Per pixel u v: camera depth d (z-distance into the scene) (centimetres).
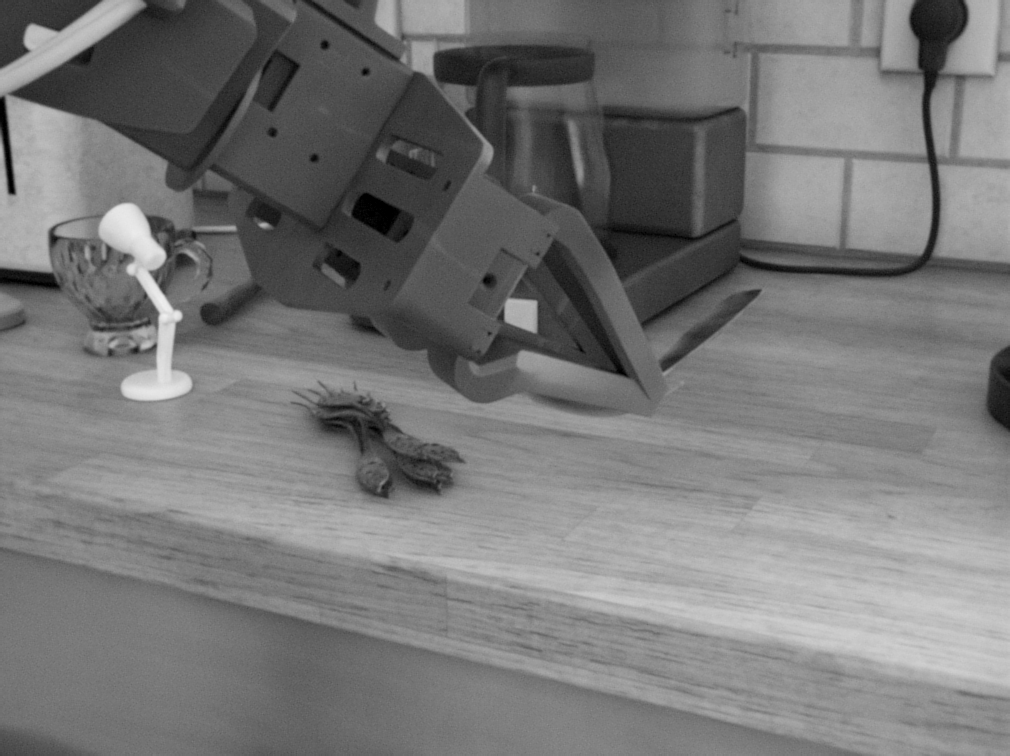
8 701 75.3
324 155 34.9
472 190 30.1
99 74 31.2
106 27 29.4
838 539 60.9
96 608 70.4
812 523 62.5
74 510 66.7
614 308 37.7
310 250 35.4
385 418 74.8
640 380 40.0
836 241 110.1
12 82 28.8
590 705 58.8
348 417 73.7
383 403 74.9
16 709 75.2
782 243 112.1
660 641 54.5
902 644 52.2
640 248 95.6
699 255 97.6
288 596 62.2
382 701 63.7
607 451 71.0
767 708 53.2
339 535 61.7
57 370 84.4
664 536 61.3
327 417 73.0
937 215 103.7
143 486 67.2
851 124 107.2
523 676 59.9
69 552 67.6
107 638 70.6
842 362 84.6
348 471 68.8
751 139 111.1
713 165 97.6
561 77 86.6
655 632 54.5
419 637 59.6
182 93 31.8
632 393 40.0
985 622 53.7
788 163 110.1
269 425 75.0
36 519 68.0
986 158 103.6
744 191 112.2
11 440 73.2
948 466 68.7
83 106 31.5
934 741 50.6
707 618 54.2
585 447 71.6
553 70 86.2
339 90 34.7
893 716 51.0
